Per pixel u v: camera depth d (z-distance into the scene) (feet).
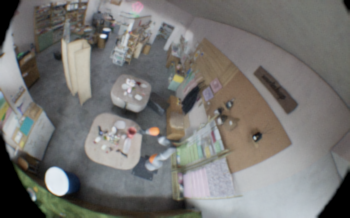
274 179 2.358
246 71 5.957
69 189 1.904
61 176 1.961
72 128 5.511
